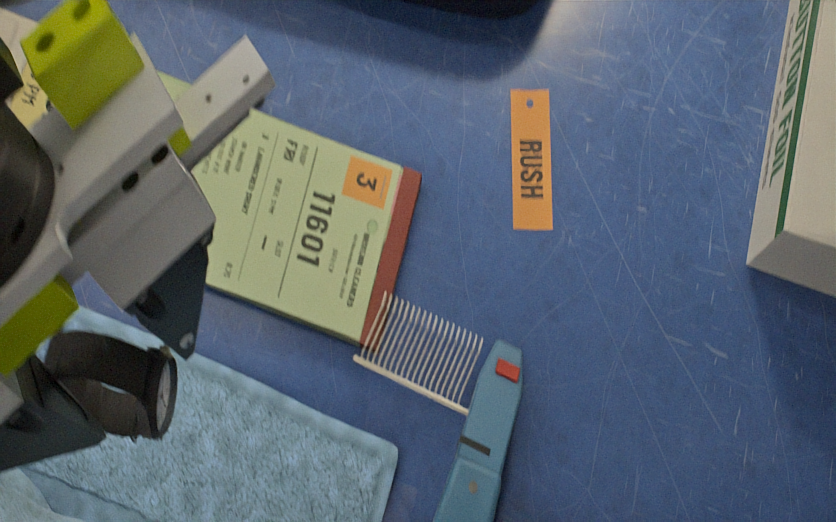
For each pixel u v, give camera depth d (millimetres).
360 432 474
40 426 347
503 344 467
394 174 498
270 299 482
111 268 318
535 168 511
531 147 513
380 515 466
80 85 308
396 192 496
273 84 331
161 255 327
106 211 307
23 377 337
